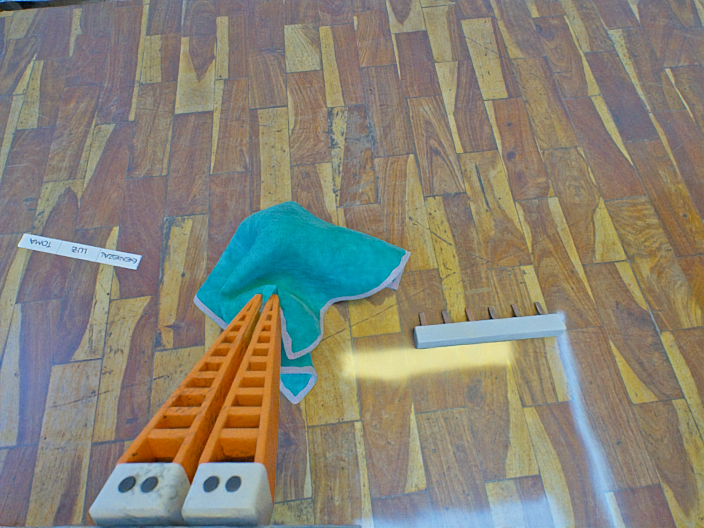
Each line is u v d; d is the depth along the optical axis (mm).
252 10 369
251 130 315
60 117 325
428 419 232
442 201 287
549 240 273
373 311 257
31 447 230
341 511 215
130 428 233
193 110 324
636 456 222
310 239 203
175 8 372
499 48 344
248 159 305
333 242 211
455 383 239
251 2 373
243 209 288
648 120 311
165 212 288
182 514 90
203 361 140
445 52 343
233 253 249
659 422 228
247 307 179
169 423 118
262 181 297
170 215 287
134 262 273
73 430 233
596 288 260
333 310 258
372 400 236
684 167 294
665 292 258
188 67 343
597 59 336
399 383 240
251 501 90
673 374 238
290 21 362
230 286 202
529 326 238
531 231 276
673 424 228
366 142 308
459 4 366
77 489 222
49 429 234
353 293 233
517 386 238
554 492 216
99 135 317
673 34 346
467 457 224
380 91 328
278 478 222
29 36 362
